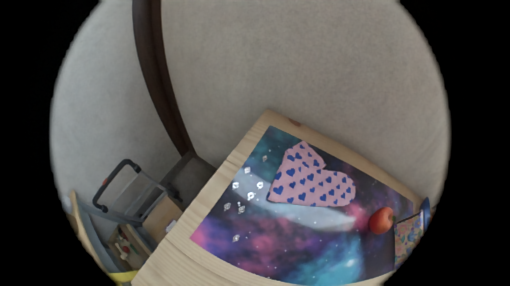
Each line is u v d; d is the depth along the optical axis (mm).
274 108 331
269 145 254
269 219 162
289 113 317
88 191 191
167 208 565
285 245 133
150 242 512
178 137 833
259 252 125
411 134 123
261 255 122
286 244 134
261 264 111
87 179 199
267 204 178
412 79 72
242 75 309
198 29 256
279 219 162
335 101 229
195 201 170
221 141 602
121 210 428
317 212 168
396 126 153
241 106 387
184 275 80
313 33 162
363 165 235
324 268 93
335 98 225
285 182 188
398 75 98
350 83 185
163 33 307
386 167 220
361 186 196
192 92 464
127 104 389
